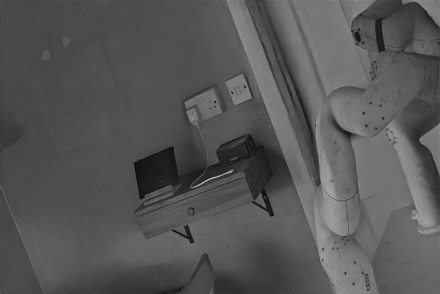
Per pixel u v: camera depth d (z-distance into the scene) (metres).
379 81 2.031
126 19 3.773
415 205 2.793
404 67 2.029
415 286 2.537
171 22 3.657
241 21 3.462
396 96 2.029
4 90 4.274
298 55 3.478
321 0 3.359
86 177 4.161
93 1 3.837
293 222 3.627
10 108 4.289
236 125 3.637
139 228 4.080
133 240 4.121
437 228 2.737
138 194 4.024
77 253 4.339
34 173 4.333
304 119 3.535
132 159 3.982
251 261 3.799
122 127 3.958
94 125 4.041
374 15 2.597
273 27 3.500
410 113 2.718
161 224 3.751
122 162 4.018
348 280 2.126
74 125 4.105
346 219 2.119
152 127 3.870
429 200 2.740
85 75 3.982
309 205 3.543
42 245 4.452
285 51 3.503
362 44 2.614
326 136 2.126
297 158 3.510
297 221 3.615
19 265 4.467
